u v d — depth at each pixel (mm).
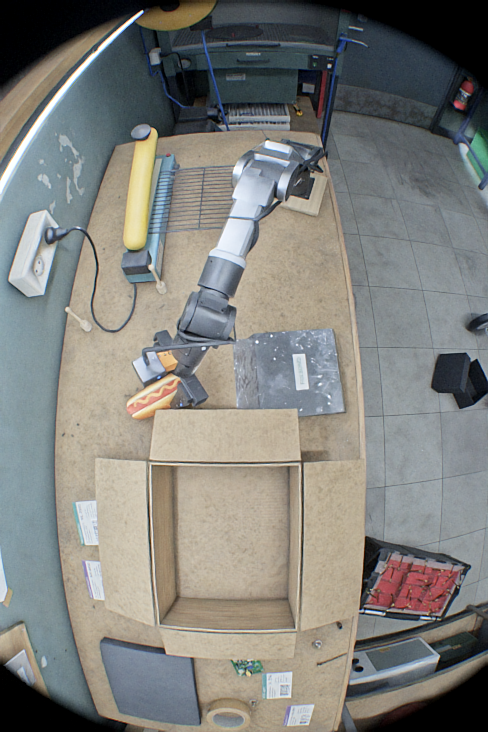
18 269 496
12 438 525
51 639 477
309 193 794
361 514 529
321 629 576
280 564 614
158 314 743
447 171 1904
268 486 652
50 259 575
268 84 1440
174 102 1466
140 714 474
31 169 501
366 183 1845
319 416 685
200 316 478
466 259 1714
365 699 727
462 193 1852
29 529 532
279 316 735
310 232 784
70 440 684
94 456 675
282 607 551
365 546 1332
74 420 694
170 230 724
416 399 1533
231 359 716
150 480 519
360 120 2027
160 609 478
